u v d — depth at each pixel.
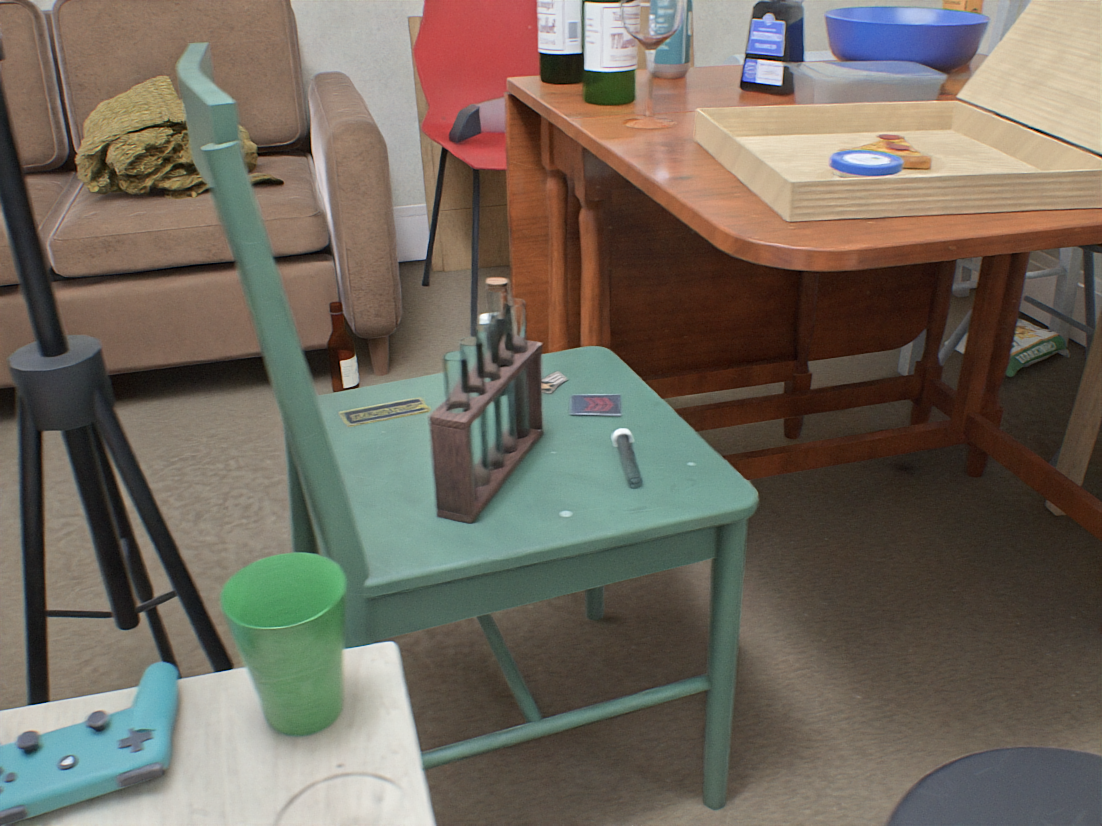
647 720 1.350
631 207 1.765
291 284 2.124
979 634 1.493
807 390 1.953
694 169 1.060
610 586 1.613
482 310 2.682
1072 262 2.303
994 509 1.793
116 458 0.904
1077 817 0.660
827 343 2.014
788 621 1.529
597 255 1.470
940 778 0.691
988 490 1.850
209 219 2.044
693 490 1.021
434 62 2.549
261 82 2.381
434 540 0.949
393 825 0.680
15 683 1.424
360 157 2.037
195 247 2.038
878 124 1.196
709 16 2.973
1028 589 1.586
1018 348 2.283
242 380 2.317
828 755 1.289
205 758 0.735
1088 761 0.701
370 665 0.823
